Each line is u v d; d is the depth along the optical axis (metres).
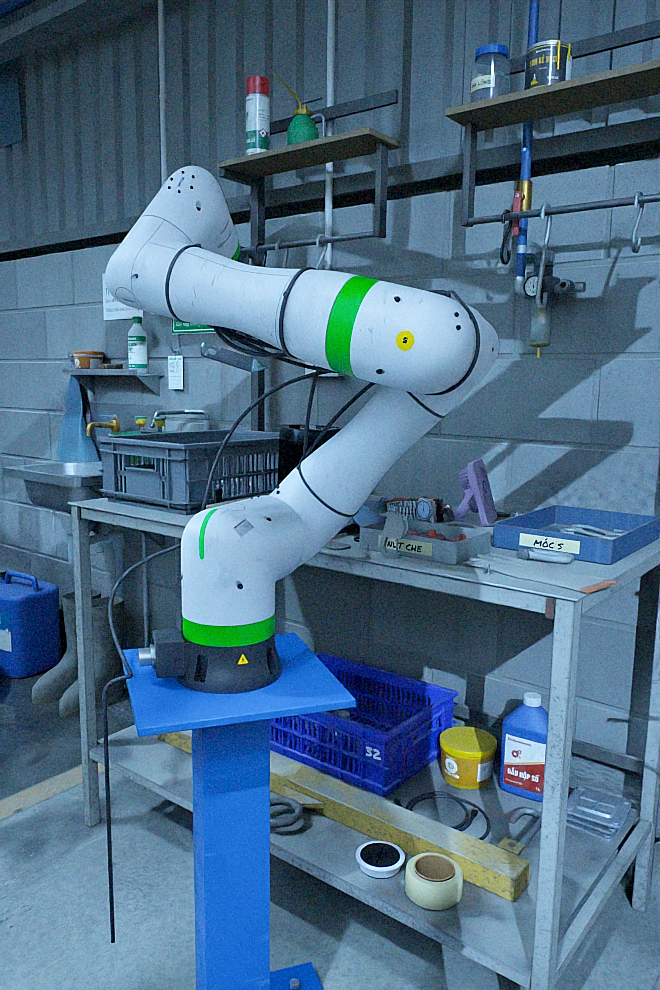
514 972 1.221
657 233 1.584
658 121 1.557
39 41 2.759
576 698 1.818
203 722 0.973
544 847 1.158
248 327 0.998
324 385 2.170
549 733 1.130
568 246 1.699
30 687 2.832
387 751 1.691
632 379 1.649
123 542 2.775
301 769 1.733
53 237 2.892
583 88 1.468
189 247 1.034
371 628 2.176
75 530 1.836
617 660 1.742
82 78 2.832
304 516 1.180
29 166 3.147
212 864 1.115
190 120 2.544
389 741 1.693
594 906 1.370
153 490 1.737
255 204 2.170
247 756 1.107
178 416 2.575
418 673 2.090
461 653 1.997
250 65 2.330
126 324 2.684
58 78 2.950
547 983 1.183
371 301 0.902
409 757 1.774
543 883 1.166
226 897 1.131
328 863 1.476
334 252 2.096
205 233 1.098
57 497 2.470
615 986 1.465
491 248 1.812
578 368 1.717
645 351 1.626
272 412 2.308
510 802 1.701
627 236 1.621
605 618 1.748
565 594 1.097
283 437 1.730
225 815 1.110
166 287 1.019
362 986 1.456
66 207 3.025
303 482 1.173
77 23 2.614
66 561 3.108
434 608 2.032
